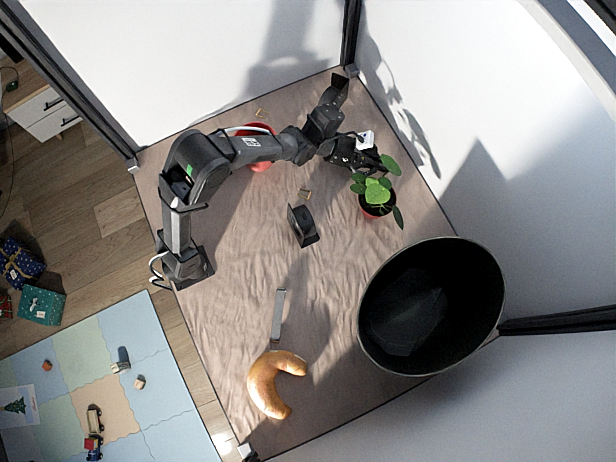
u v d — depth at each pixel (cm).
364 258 90.8
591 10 33.0
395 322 77.8
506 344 75.1
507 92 53.7
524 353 62.7
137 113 86.9
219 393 82.4
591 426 29.2
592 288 52.0
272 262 90.9
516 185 62.0
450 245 64.5
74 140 201.2
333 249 91.5
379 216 86.5
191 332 86.4
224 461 154.1
